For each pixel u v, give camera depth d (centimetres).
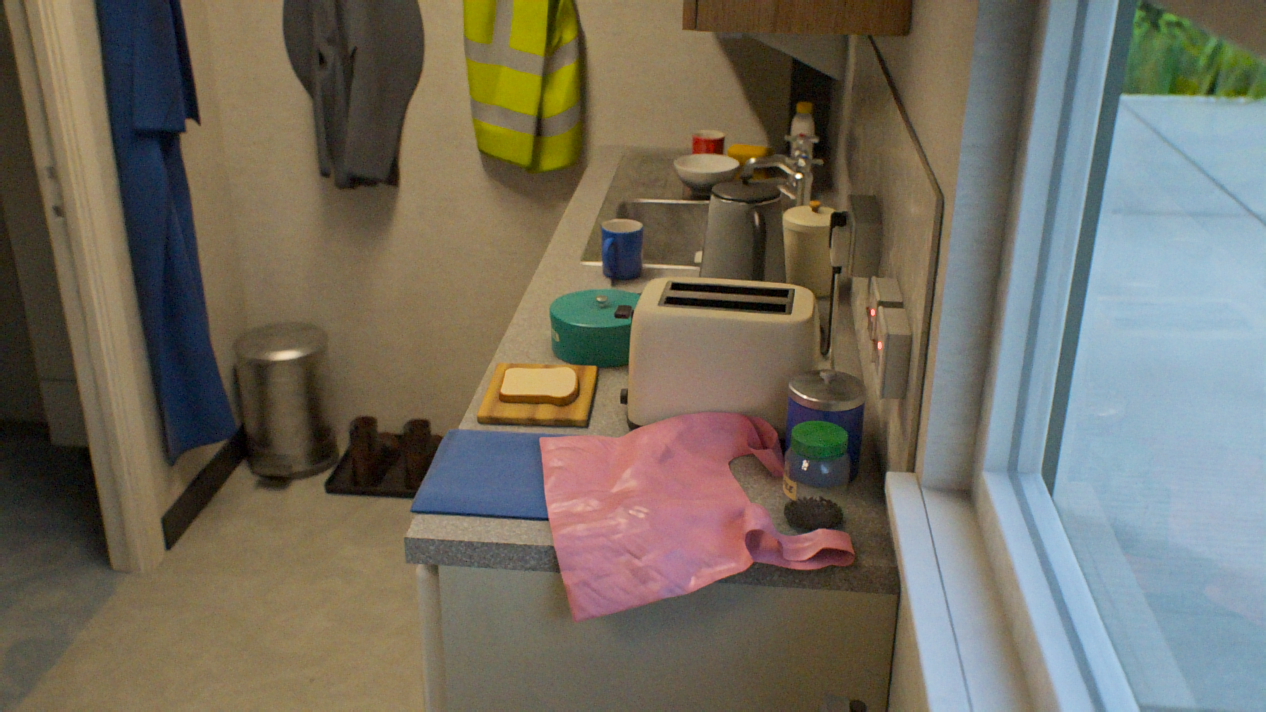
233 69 332.4
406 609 294.7
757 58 317.3
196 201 325.4
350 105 317.7
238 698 265.6
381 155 326.9
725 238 213.3
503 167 335.6
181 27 277.5
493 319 353.8
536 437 176.2
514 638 158.2
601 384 194.3
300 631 286.8
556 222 340.3
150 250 287.5
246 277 356.4
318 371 343.8
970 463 135.1
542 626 157.0
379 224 345.8
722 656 156.1
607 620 155.6
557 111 317.3
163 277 300.1
